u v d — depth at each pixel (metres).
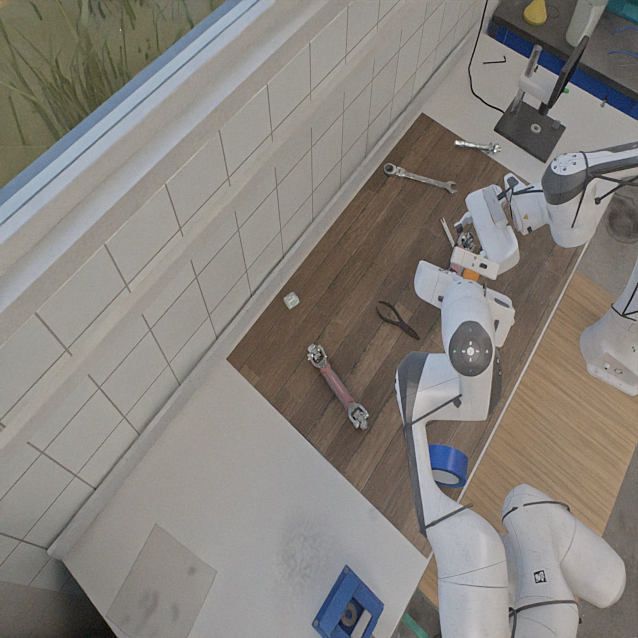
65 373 0.881
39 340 0.815
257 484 1.229
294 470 1.245
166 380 1.226
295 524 1.190
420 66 1.671
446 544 0.727
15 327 0.765
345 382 1.343
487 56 1.926
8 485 0.915
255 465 1.249
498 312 0.840
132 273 0.934
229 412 1.307
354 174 1.579
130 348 1.038
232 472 1.241
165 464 1.248
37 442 0.927
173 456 1.257
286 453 1.263
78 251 0.801
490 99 1.822
